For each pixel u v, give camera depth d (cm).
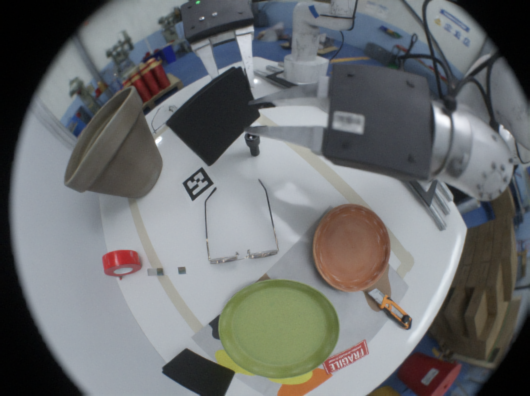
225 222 28.9
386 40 182.5
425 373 32.3
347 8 11.3
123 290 22.8
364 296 24.2
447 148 6.4
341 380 17.8
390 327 21.5
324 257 26.1
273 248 27.5
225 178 31.8
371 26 171.7
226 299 24.4
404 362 61.7
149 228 28.1
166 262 26.0
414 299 23.1
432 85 183.7
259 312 23.2
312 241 27.7
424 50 123.2
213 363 19.0
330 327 21.4
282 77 40.4
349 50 243.3
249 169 32.4
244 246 27.6
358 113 9.6
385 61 240.9
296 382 18.2
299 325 22.4
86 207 22.7
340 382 17.6
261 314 23.1
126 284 23.4
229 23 9.6
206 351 20.3
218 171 32.3
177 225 28.5
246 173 32.1
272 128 15.4
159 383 10.7
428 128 7.1
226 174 32.1
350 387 16.6
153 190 31.1
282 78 40.5
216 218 29.1
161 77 131.6
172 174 32.3
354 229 27.4
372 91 8.6
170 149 34.9
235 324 22.3
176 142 35.6
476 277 38.4
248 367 17.9
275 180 31.6
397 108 8.0
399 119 8.2
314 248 24.6
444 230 27.9
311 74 35.9
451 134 5.8
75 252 13.1
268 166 32.6
